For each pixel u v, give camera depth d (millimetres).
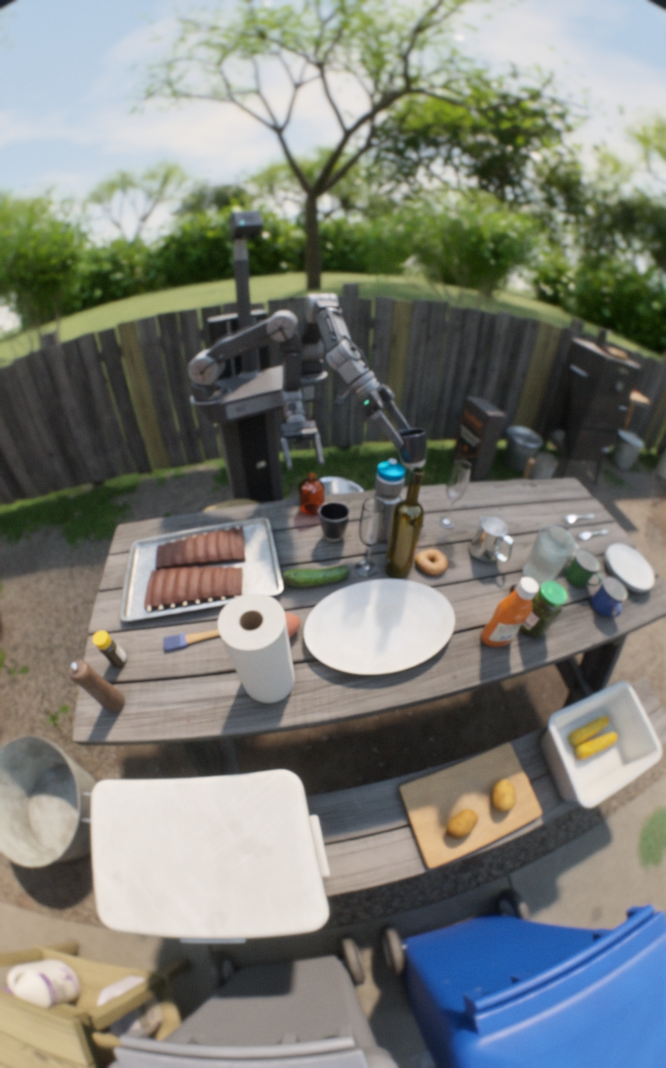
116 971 489
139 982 461
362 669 746
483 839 724
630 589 897
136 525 1083
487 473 2591
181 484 2524
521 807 773
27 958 371
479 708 1434
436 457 2818
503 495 1222
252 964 713
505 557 1008
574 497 1246
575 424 2312
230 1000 433
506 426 2890
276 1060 166
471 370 2458
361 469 2655
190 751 750
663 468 2807
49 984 309
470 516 1131
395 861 718
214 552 962
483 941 586
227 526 1053
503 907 790
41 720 1279
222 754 945
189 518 1105
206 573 902
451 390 2561
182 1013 510
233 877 448
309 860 479
